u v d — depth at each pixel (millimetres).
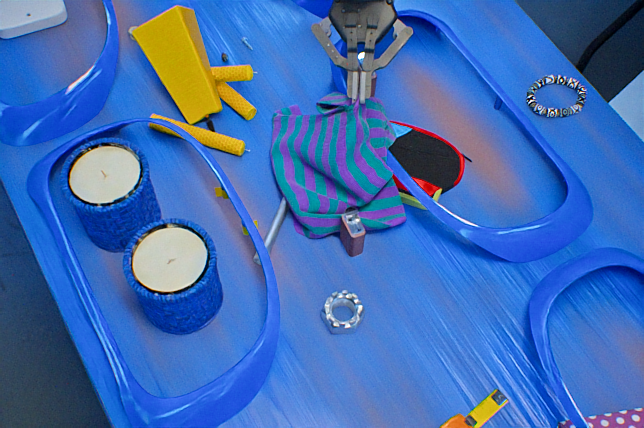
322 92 1174
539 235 1029
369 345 989
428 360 981
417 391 963
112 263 1036
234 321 1001
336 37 1224
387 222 1043
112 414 942
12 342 1773
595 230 1072
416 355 984
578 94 1172
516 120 1156
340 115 1020
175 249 927
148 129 1136
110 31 1144
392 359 981
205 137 1108
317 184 1072
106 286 1020
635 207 1091
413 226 1070
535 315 961
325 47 991
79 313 1002
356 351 985
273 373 970
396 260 1045
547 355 924
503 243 1016
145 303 931
